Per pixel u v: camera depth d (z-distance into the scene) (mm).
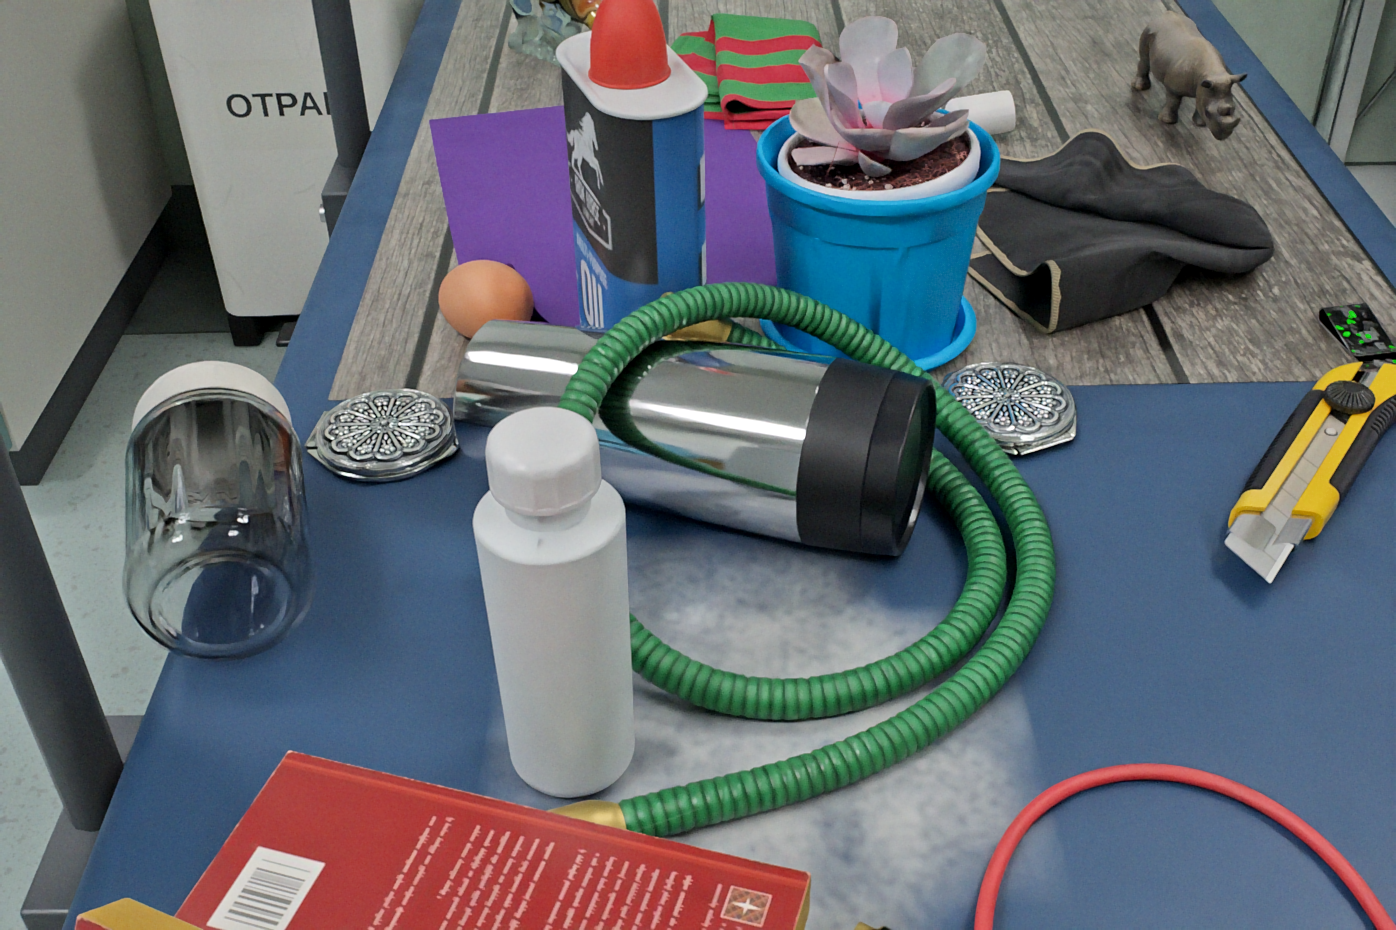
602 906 440
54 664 569
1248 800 534
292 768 486
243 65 1818
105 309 2042
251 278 2001
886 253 710
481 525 481
